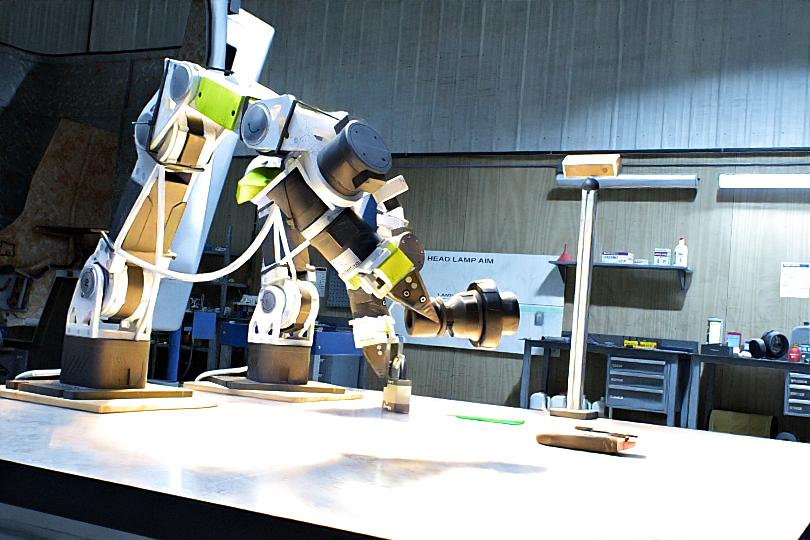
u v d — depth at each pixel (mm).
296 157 934
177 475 690
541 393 8188
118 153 5472
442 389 9059
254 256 10264
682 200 8148
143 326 1116
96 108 5591
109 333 1127
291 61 10292
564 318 8550
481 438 1095
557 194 8690
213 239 10555
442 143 9323
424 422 1223
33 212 3953
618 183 8280
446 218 9206
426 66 9489
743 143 7970
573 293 8532
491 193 9004
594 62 8641
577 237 8562
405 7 9669
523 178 8863
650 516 684
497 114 9056
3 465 694
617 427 1386
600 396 8330
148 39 11324
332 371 8877
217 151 4809
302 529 571
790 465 1084
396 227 1378
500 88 9074
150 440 855
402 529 571
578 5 8782
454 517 621
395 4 9729
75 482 660
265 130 932
